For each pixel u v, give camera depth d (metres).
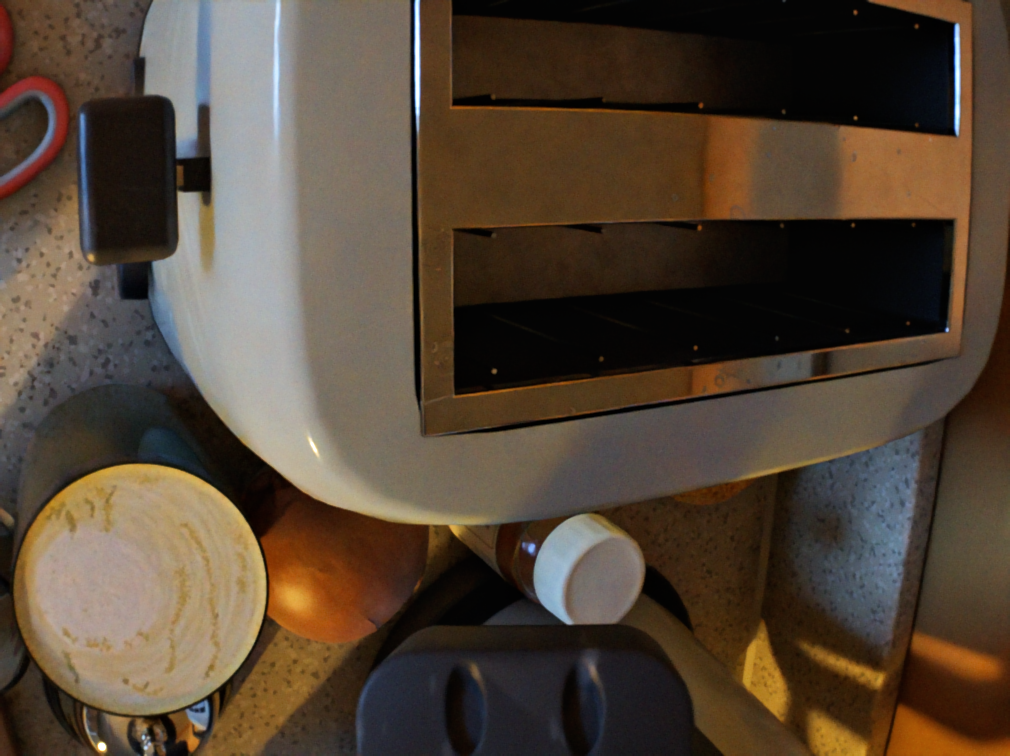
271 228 0.178
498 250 0.273
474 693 0.127
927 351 0.261
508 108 0.189
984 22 0.250
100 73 0.321
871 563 0.438
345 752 0.424
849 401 0.250
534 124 0.192
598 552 0.333
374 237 0.183
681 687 0.123
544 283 0.282
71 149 0.323
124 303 0.343
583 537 0.333
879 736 0.444
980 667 0.397
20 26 0.304
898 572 0.422
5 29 0.293
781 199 0.225
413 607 0.418
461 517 0.205
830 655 0.466
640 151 0.204
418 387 0.194
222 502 0.269
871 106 0.281
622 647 0.125
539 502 0.212
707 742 0.241
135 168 0.186
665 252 0.299
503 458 0.206
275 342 0.184
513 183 0.193
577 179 0.199
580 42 0.271
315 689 0.410
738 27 0.301
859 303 0.297
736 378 0.229
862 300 0.296
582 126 0.197
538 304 0.303
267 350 0.186
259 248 0.181
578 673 0.125
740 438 0.235
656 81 0.285
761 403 0.235
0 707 0.334
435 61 0.180
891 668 0.434
